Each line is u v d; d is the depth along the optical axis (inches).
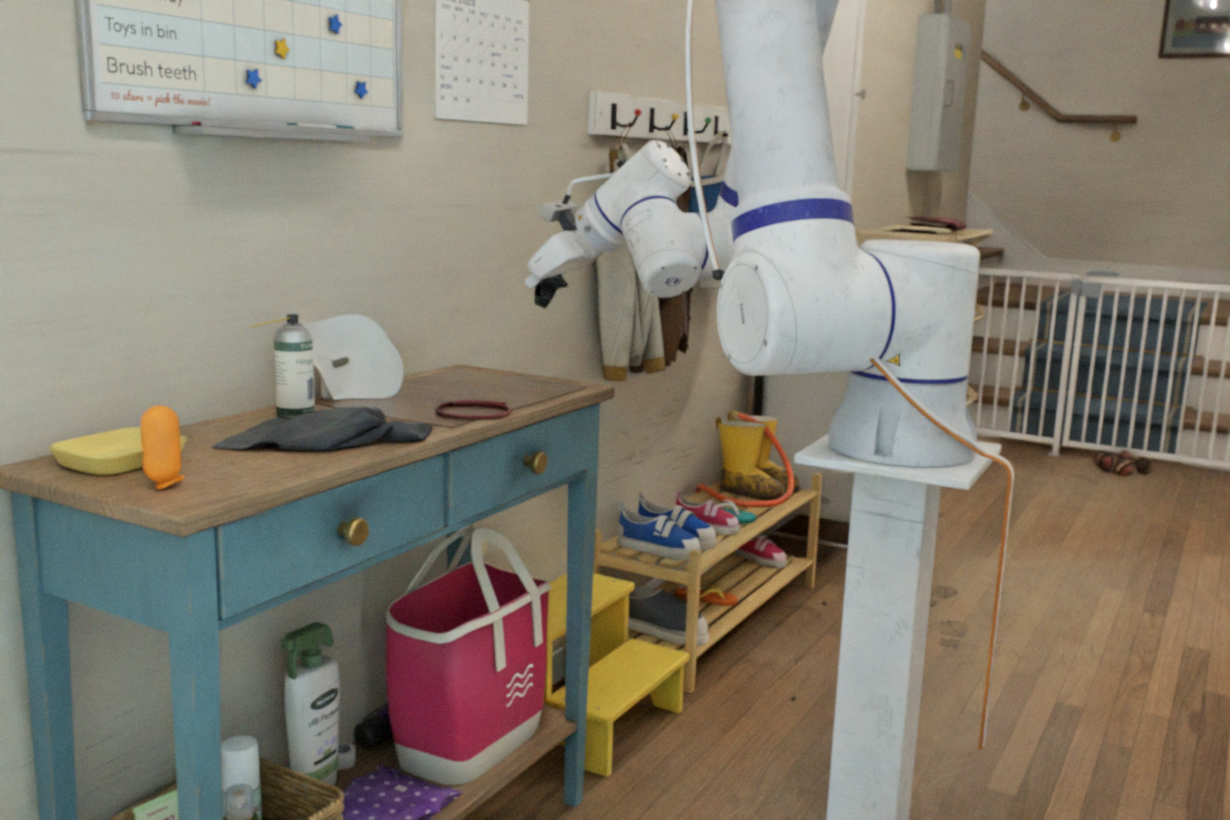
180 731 49.39
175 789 61.06
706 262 73.22
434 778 71.64
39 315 53.90
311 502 52.90
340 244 70.81
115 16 54.84
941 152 175.63
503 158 84.50
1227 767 90.11
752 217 56.45
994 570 133.36
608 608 97.79
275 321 61.53
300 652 72.57
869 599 62.63
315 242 68.92
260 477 51.85
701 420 121.97
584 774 86.05
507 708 73.31
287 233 66.85
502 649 71.21
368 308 73.83
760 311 55.07
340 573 55.78
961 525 150.05
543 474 70.44
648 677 91.03
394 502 58.18
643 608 103.47
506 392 72.24
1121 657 110.21
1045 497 164.43
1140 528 151.23
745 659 107.07
